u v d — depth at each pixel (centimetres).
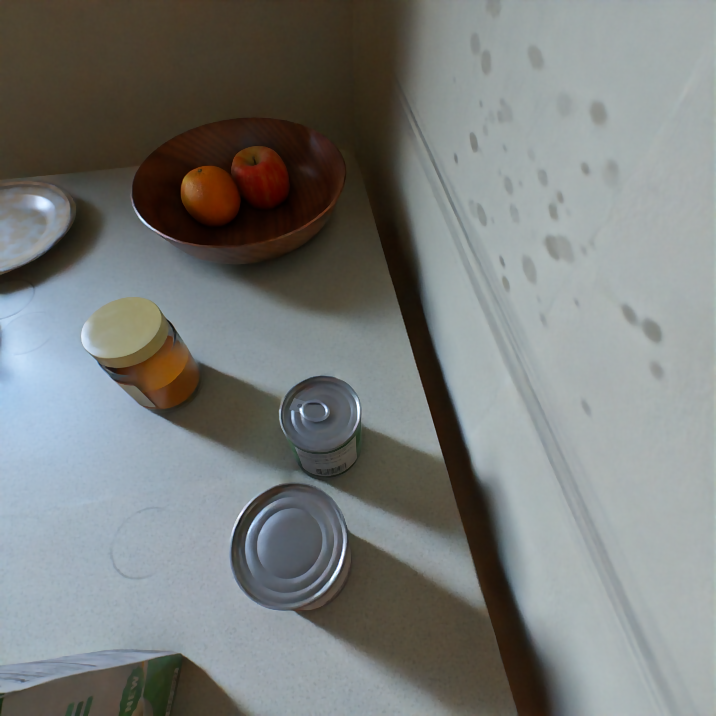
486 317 33.2
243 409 42.7
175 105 75.8
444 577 34.4
